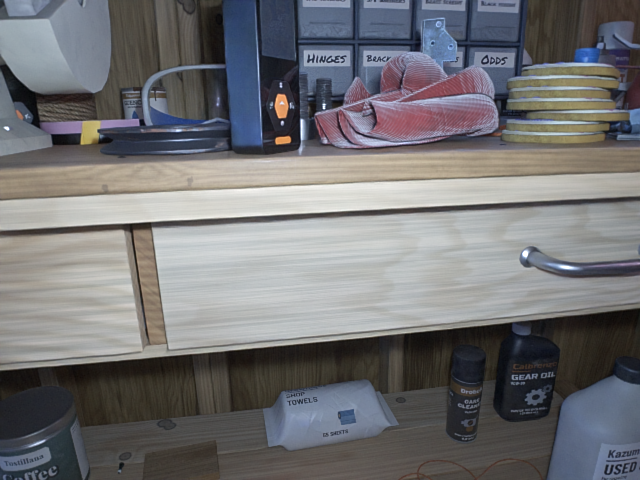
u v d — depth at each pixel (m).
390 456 0.857
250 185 0.276
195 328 0.357
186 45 0.802
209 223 0.335
